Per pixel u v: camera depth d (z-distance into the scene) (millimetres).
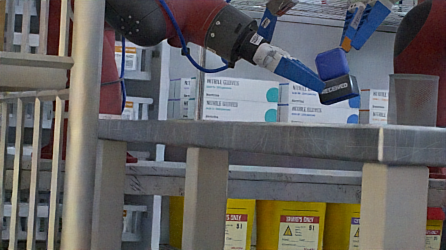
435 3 2223
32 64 765
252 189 2066
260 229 3294
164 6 1683
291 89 3202
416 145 822
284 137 972
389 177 831
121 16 1668
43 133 3354
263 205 3270
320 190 2101
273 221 3212
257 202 3323
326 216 3388
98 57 776
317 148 908
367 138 828
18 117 1046
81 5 771
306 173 2097
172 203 3413
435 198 2164
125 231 3001
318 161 3737
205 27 1752
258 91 3159
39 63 765
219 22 1744
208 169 1235
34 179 964
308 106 3220
